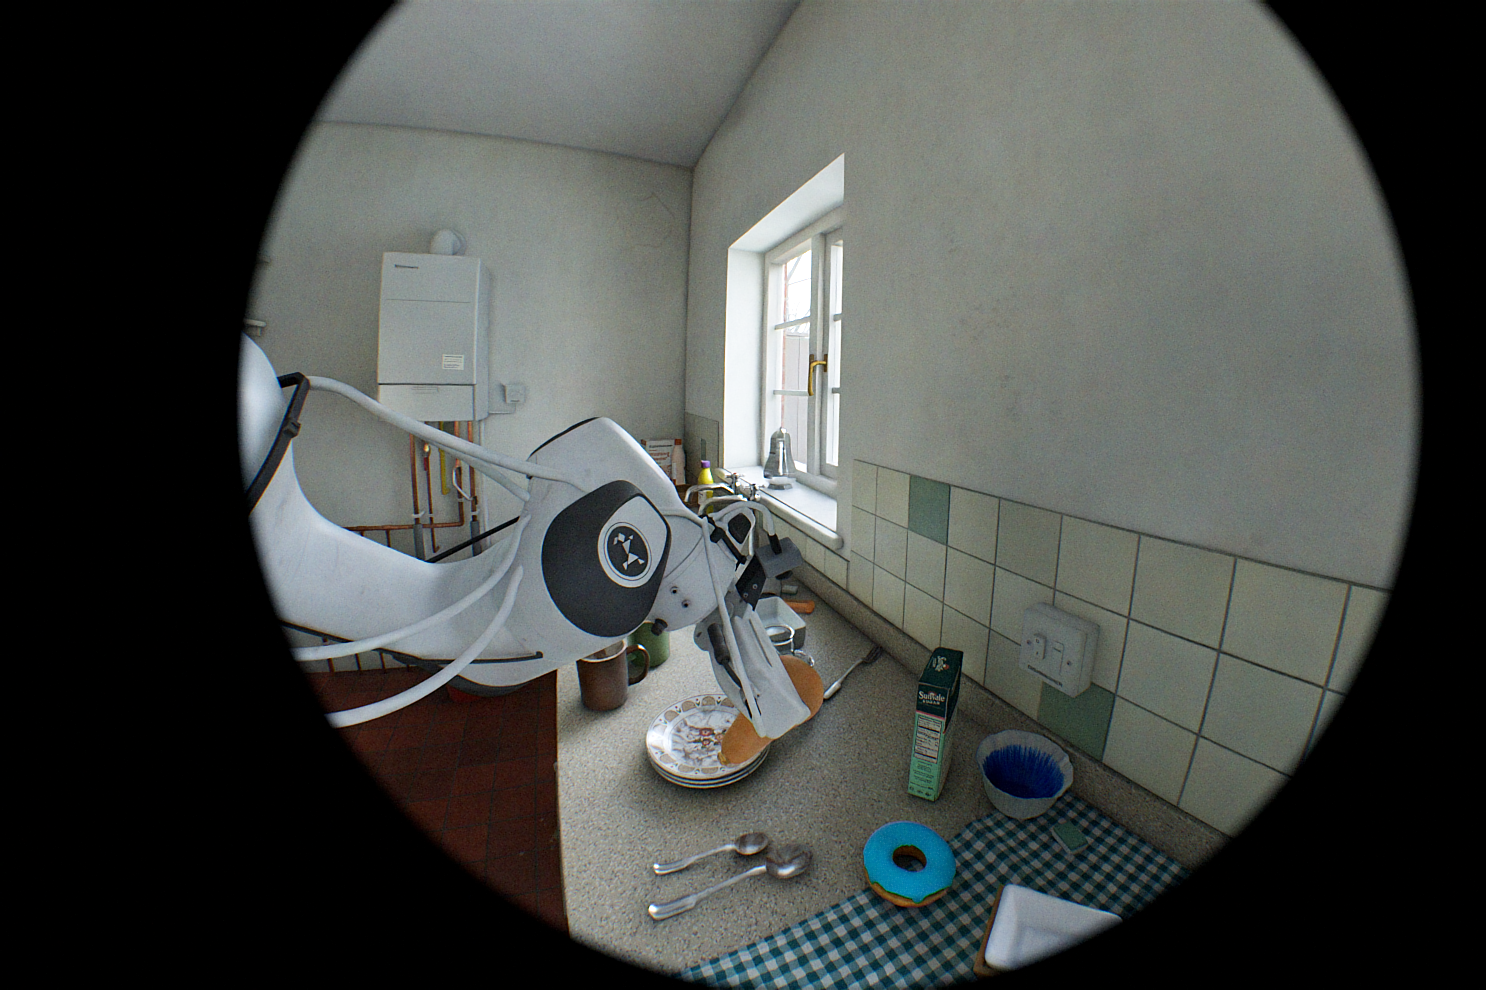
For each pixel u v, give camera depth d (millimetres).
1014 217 625
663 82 1648
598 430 324
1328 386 320
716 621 390
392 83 1390
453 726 1497
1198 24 383
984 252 676
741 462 1882
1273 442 360
